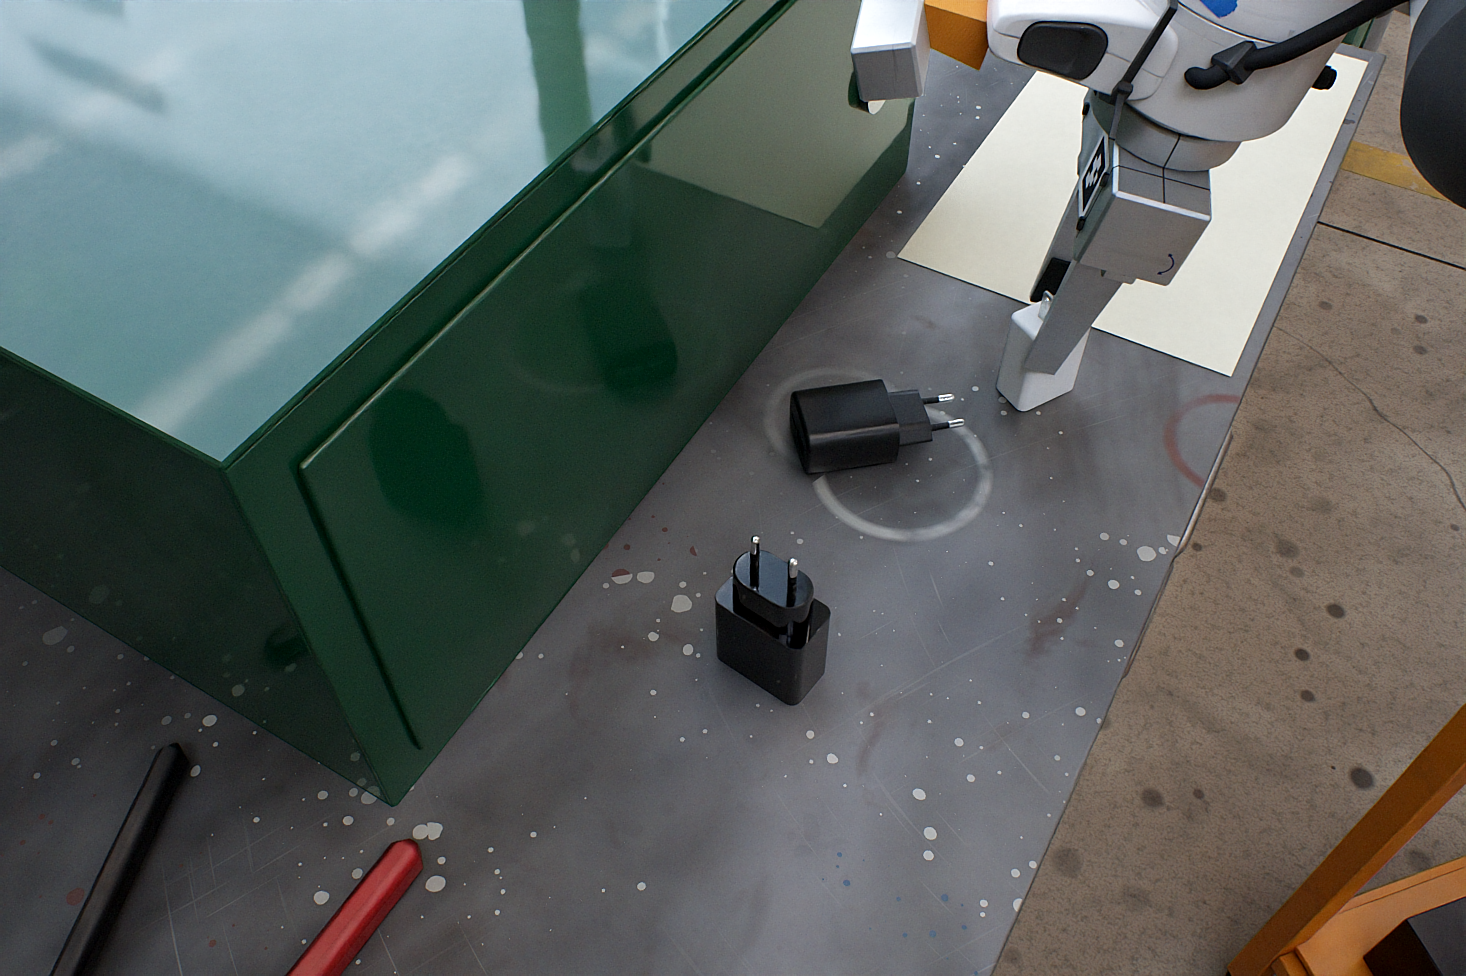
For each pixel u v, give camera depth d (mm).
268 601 401
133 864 480
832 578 581
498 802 510
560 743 527
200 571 418
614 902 483
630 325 516
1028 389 635
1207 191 493
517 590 520
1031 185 771
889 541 595
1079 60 464
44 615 571
